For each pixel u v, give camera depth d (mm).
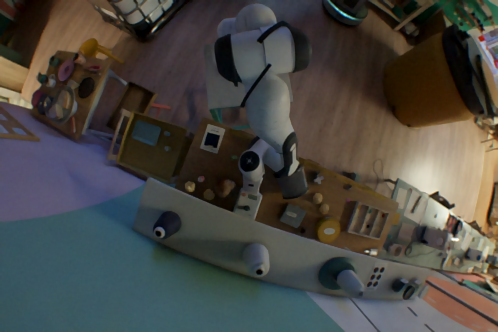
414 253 1229
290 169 680
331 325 381
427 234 1171
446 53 946
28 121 849
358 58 1944
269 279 546
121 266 346
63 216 370
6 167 323
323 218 1000
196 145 971
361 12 1692
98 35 1770
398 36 1986
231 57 369
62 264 238
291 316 398
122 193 746
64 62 1035
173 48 1834
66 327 131
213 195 965
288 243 547
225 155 979
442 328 306
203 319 306
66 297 181
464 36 729
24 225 235
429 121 1582
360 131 1947
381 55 1964
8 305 73
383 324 392
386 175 1972
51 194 413
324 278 541
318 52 1916
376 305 521
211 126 972
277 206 994
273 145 551
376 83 1958
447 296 625
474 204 2136
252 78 404
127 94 1372
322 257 554
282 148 547
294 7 1898
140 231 524
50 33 1697
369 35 1954
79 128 1081
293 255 548
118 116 1370
